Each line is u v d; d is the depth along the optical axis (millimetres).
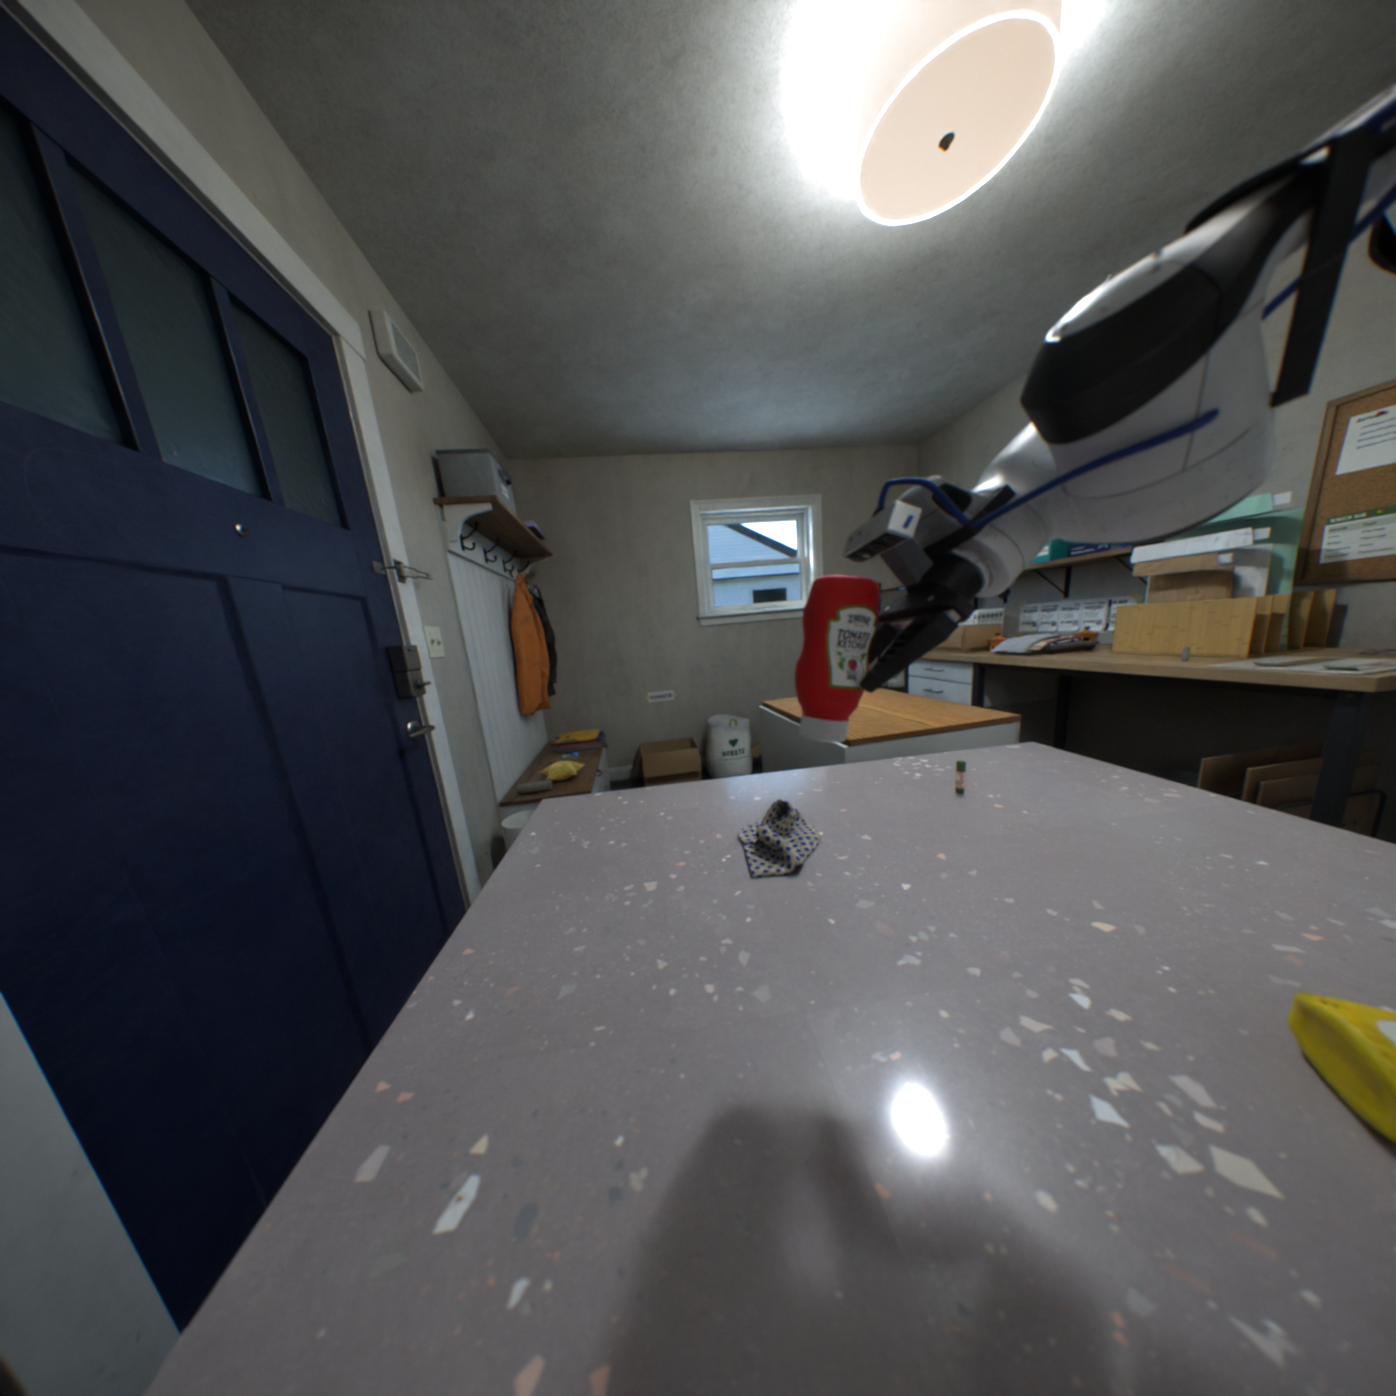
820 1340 210
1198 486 262
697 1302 225
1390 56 1006
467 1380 207
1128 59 967
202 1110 582
